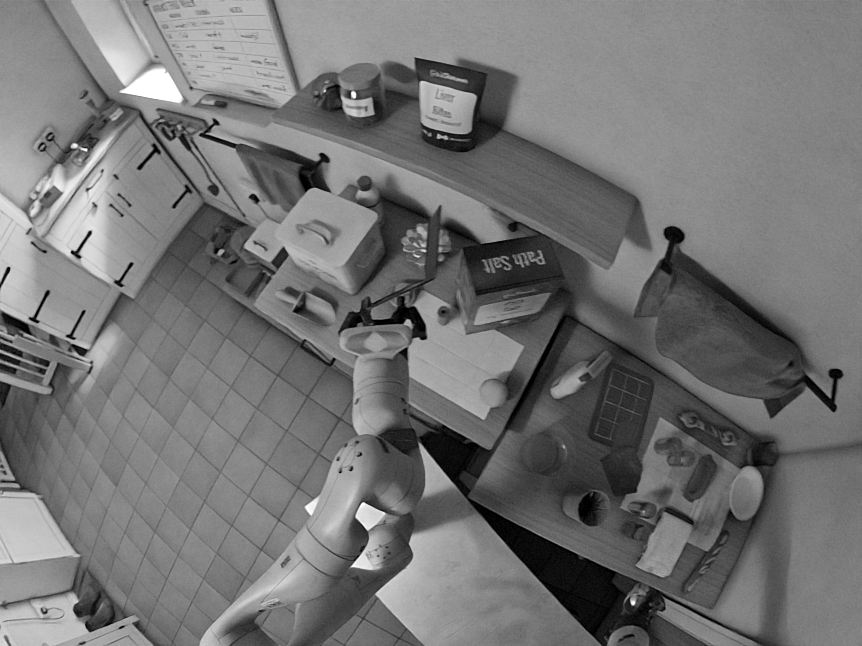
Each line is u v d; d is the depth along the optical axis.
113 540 1.539
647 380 1.034
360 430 0.441
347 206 0.860
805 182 0.318
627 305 0.879
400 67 0.586
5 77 0.571
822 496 0.647
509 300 0.781
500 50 0.462
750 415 0.897
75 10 0.568
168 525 1.593
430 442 1.736
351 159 0.967
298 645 0.362
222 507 1.636
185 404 1.780
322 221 0.849
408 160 0.595
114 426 1.735
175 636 1.399
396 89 0.647
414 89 0.627
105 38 0.815
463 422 0.893
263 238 1.520
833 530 0.539
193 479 1.670
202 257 2.023
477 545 0.981
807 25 0.145
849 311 0.395
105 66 0.969
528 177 0.585
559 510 0.942
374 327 0.472
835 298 0.407
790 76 0.220
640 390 1.026
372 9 0.473
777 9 0.160
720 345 0.604
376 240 0.914
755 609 0.657
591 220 0.562
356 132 0.618
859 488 0.509
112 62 0.943
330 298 0.981
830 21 0.114
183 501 1.635
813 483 0.712
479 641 0.894
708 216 0.507
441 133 0.568
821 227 0.345
